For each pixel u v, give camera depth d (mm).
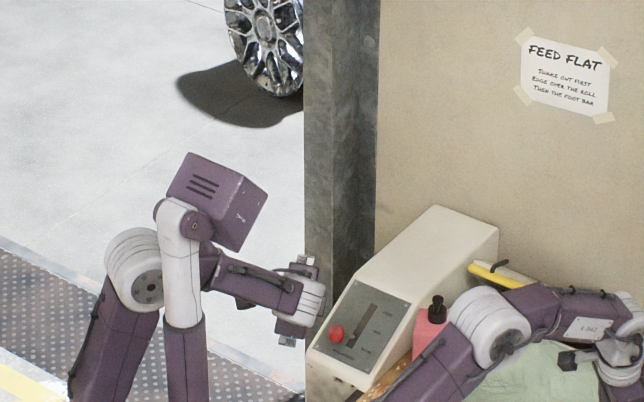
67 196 5001
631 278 3009
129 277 1955
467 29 2980
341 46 3100
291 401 4132
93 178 5093
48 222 4874
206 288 2029
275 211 4917
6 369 4256
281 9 5334
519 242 3148
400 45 3105
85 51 5860
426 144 3184
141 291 1973
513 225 3137
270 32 5416
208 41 5923
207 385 1856
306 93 3186
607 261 3027
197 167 1759
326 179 3267
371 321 2856
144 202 4968
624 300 2148
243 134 5327
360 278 2919
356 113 3244
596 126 2895
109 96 5562
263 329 4401
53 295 4543
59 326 4417
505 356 2003
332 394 2870
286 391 4167
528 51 2911
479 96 3038
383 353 2815
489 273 2902
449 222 3071
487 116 3048
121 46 5893
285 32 5324
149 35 5969
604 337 2122
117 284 1965
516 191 3091
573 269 3091
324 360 2846
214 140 5294
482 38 2967
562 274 3116
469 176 3151
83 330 4400
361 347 2832
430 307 2734
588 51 2827
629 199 2925
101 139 5306
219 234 1756
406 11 3054
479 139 3088
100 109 5482
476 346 1977
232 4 5599
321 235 3358
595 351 2274
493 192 3130
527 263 3161
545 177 3028
